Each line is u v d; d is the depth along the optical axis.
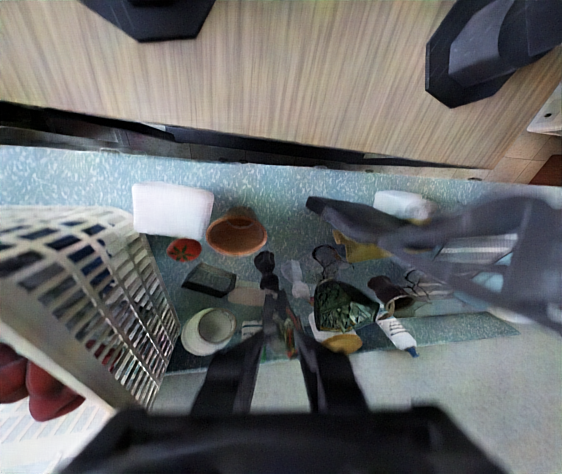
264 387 0.428
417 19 0.302
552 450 0.363
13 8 0.241
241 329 0.533
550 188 0.404
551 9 0.240
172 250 0.308
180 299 0.430
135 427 0.072
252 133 0.358
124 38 0.268
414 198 0.287
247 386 0.118
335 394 0.085
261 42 0.291
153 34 0.265
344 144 0.393
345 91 0.342
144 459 0.058
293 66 0.312
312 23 0.287
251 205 0.326
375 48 0.314
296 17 0.281
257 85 0.319
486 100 0.385
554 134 1.210
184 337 0.374
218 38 0.282
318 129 0.370
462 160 0.453
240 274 0.413
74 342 0.182
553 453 0.359
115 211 0.279
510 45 0.274
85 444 0.066
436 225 0.084
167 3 0.250
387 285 0.446
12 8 0.241
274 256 0.398
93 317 0.259
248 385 0.118
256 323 0.512
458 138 0.421
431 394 0.440
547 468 0.339
